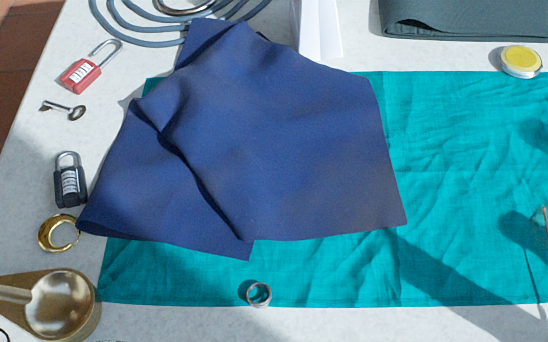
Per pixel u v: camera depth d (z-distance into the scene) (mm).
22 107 657
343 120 586
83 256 529
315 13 598
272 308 482
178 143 560
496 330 450
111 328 484
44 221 548
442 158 556
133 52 692
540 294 462
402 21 668
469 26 654
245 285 496
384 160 557
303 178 556
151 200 551
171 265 514
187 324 480
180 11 715
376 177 548
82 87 652
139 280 508
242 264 509
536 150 550
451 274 483
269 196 537
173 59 677
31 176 592
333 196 540
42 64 698
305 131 585
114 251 528
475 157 553
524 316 454
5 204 573
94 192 552
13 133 632
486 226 507
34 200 573
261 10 716
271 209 529
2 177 595
